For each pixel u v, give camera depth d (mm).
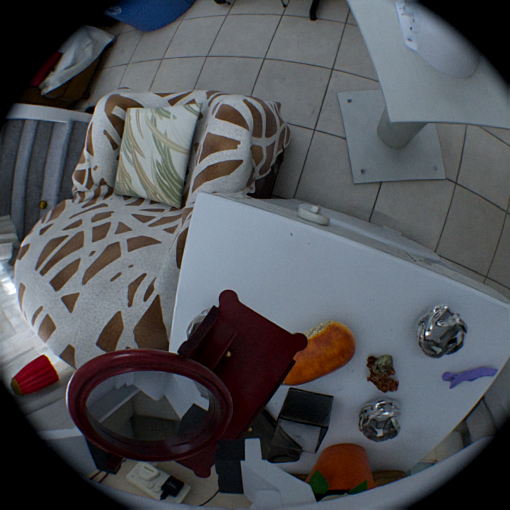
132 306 548
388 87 358
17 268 558
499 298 311
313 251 350
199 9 1110
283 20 1015
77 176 818
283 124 814
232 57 1141
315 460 426
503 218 909
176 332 444
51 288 521
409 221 1077
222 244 385
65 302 506
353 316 350
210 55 1170
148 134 794
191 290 416
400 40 322
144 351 53
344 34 955
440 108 337
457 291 299
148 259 659
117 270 599
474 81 294
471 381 307
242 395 102
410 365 337
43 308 493
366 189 1109
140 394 56
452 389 320
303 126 1131
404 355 337
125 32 1285
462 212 986
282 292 373
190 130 767
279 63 1088
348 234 403
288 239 356
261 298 383
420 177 1012
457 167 952
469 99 310
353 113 1041
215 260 393
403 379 344
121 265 616
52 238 643
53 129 1152
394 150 1023
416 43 306
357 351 357
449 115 334
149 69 1288
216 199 375
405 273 319
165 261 613
